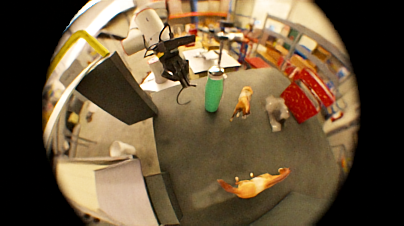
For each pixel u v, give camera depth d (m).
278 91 0.492
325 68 0.444
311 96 0.314
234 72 0.580
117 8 1.535
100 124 1.563
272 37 2.456
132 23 0.223
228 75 0.561
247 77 0.554
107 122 1.589
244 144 0.342
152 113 0.391
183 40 0.182
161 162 0.316
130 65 2.987
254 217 0.179
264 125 0.377
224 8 3.555
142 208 0.176
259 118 0.397
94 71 0.122
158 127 0.392
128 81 0.213
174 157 0.327
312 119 0.367
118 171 0.267
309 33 0.420
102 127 1.519
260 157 0.308
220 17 4.937
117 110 0.275
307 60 2.116
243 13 4.237
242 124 0.387
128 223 0.146
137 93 0.264
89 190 0.278
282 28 2.545
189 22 4.895
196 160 0.321
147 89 0.691
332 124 0.877
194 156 0.328
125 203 0.194
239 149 0.333
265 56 1.544
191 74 1.399
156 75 0.648
